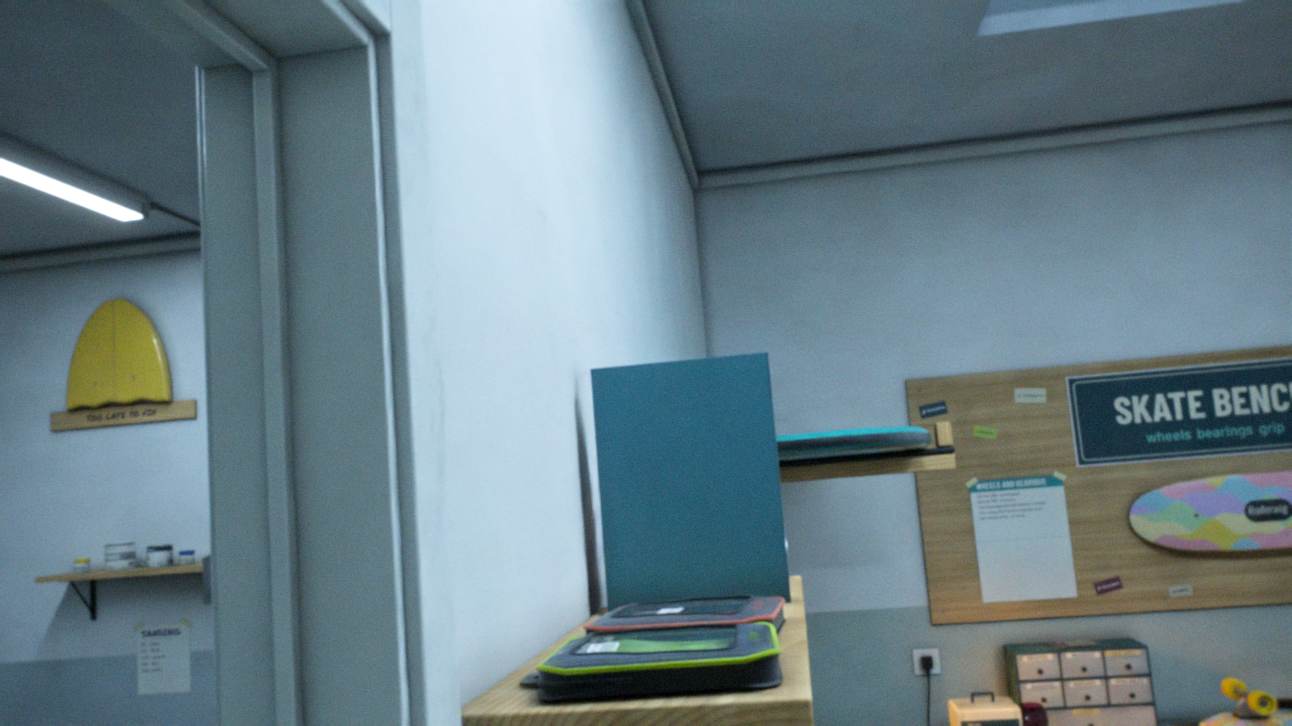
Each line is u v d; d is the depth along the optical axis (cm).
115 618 379.1
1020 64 287.3
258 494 67.0
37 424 391.8
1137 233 341.8
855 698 339.2
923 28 258.4
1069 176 346.9
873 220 354.7
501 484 91.2
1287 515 318.9
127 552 366.7
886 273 352.2
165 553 361.8
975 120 331.6
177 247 388.4
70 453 388.6
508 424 95.4
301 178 68.9
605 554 123.0
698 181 362.4
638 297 193.9
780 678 73.5
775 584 120.2
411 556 66.3
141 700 374.3
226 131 70.0
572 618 114.0
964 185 351.5
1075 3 263.2
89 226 370.2
